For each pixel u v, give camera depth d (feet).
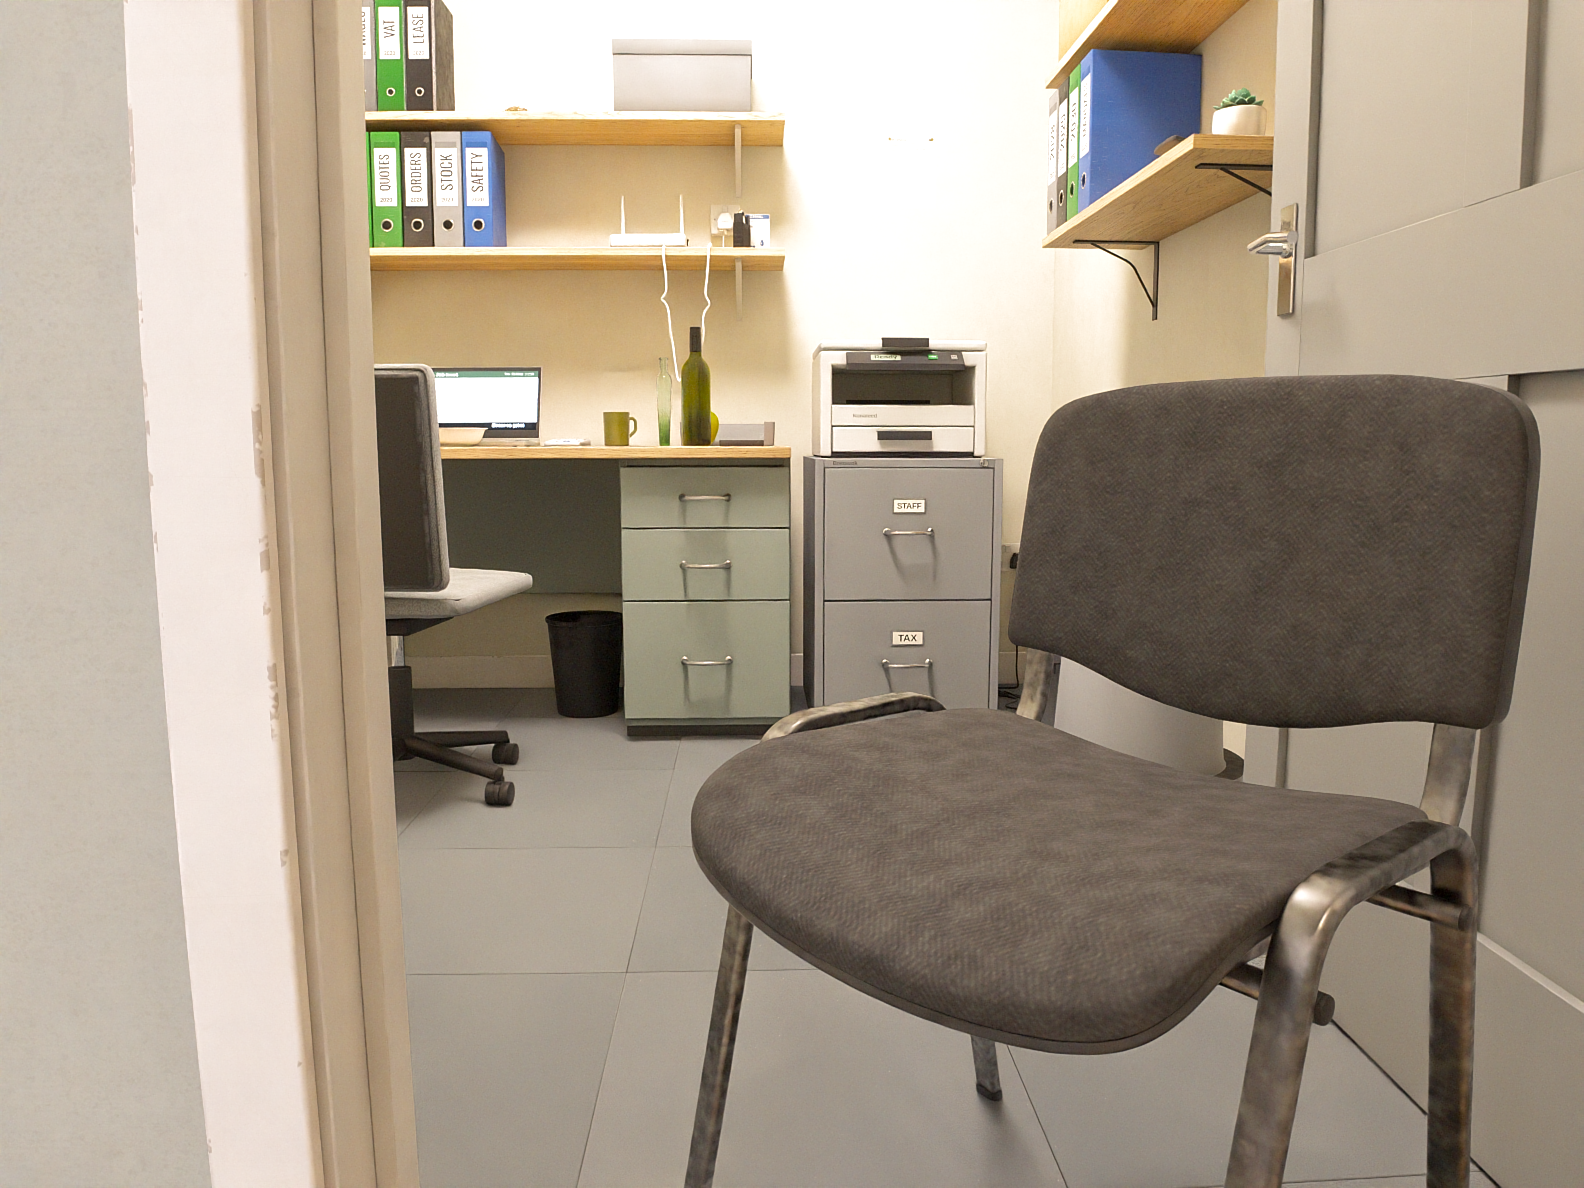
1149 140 7.259
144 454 1.567
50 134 1.504
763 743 3.201
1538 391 3.460
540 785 8.020
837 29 10.543
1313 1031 4.611
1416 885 4.061
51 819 1.631
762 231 10.269
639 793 7.845
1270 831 2.477
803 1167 3.761
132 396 1.556
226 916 1.614
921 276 10.882
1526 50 3.409
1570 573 3.327
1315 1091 4.172
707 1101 3.312
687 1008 4.846
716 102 9.839
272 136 1.519
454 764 7.643
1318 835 2.427
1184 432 3.478
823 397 9.312
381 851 1.849
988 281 10.914
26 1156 1.700
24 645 1.595
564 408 10.908
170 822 1.639
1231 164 5.795
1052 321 10.990
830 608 9.149
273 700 1.577
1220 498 3.370
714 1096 3.292
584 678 9.898
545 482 10.800
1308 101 4.806
